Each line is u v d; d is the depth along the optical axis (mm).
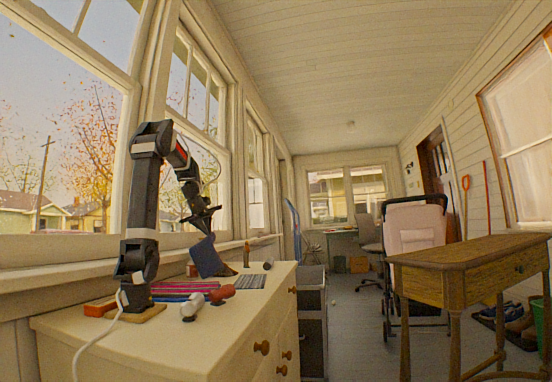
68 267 391
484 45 1518
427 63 1897
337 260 3798
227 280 717
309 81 2232
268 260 911
